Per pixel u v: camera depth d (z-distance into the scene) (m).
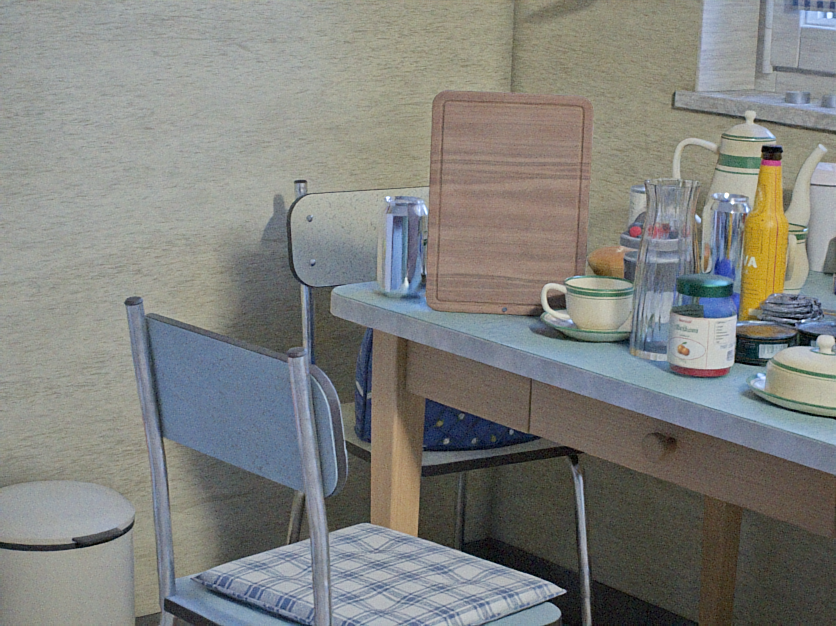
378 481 2.710
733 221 2.728
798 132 3.087
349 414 3.233
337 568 2.423
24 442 3.117
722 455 2.223
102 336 3.168
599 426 2.374
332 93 3.357
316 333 3.430
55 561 2.891
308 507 2.128
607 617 3.533
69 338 3.132
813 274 2.900
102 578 2.934
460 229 2.539
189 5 3.154
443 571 2.436
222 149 3.243
